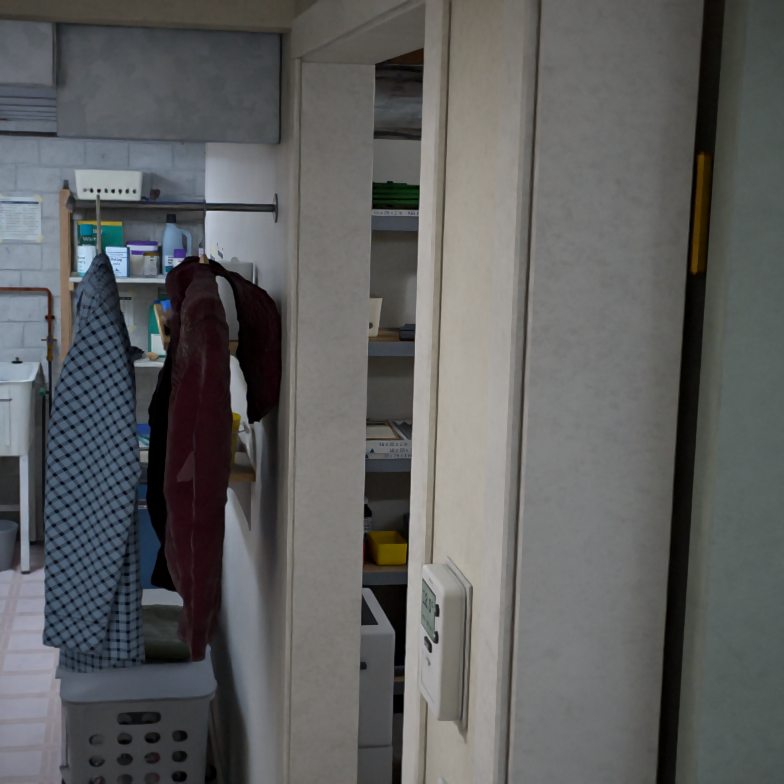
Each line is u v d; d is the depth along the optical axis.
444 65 1.289
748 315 1.027
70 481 2.491
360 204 2.371
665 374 1.068
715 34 1.177
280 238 2.640
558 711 1.097
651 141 1.036
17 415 6.112
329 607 2.477
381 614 3.933
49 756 4.393
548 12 1.007
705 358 1.054
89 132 2.561
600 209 1.038
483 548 1.131
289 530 2.447
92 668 2.590
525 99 1.020
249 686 3.294
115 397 2.455
